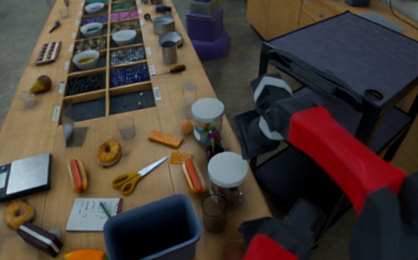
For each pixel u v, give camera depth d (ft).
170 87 4.162
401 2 6.244
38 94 4.153
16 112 3.857
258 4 10.624
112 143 3.211
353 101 3.172
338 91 3.293
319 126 1.389
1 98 9.177
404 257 1.030
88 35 5.570
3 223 2.598
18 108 3.922
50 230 2.406
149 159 3.184
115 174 3.040
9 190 2.758
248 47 11.089
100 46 5.309
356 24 4.528
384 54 3.800
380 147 4.228
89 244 2.467
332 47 3.932
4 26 13.986
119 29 5.693
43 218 2.653
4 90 9.523
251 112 2.168
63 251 2.413
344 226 5.637
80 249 2.431
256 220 1.812
